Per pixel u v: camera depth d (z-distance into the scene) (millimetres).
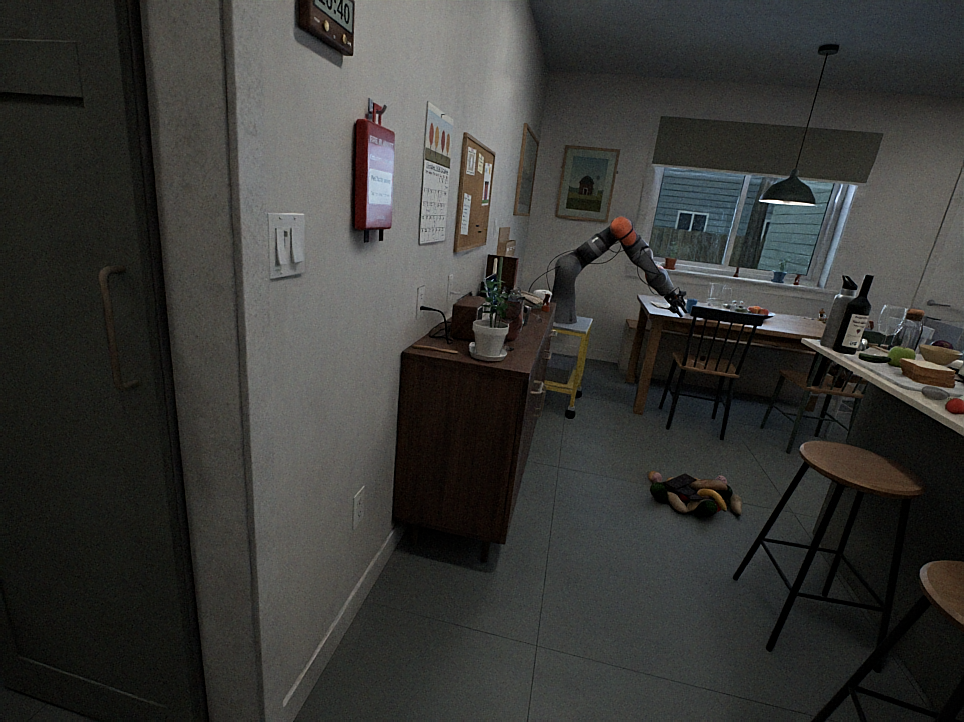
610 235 3145
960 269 3968
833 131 3832
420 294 1720
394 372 1607
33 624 1135
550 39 3440
